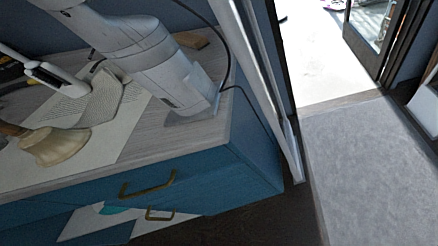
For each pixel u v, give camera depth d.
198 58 0.529
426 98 1.145
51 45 0.602
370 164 1.069
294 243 0.840
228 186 0.585
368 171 1.041
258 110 0.740
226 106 0.386
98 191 0.375
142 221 0.866
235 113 0.443
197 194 0.560
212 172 0.471
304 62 1.855
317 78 1.663
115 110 0.392
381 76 1.523
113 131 0.356
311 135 1.233
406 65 1.295
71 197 0.363
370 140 1.179
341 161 1.093
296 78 1.682
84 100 0.427
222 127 0.347
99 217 0.635
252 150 0.518
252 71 0.302
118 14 0.588
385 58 1.361
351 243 0.822
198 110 0.361
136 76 0.264
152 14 0.615
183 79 0.307
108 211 0.643
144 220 0.868
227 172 0.490
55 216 0.605
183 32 0.590
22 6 0.511
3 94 0.460
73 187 0.337
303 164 1.102
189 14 0.647
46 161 0.306
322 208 0.926
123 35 0.218
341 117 1.325
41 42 0.588
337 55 1.907
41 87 0.476
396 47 1.241
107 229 0.743
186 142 0.328
